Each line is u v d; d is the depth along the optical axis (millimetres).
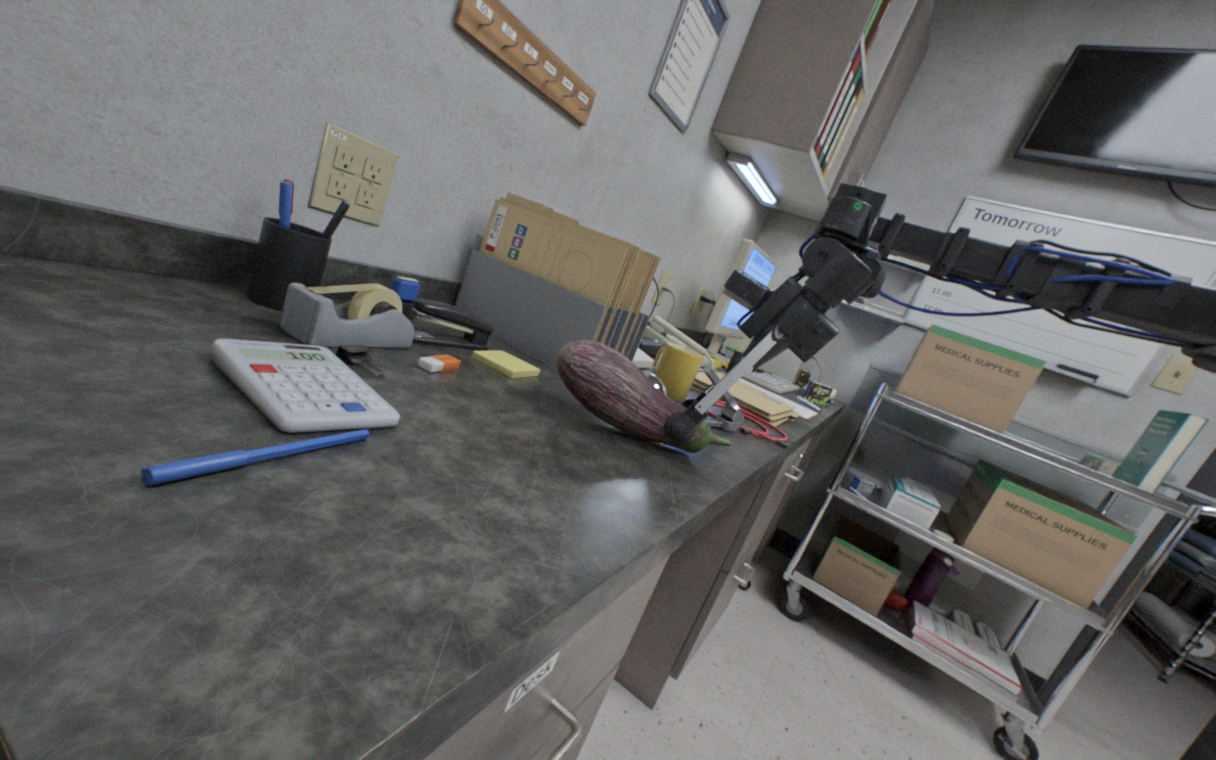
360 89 732
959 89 2066
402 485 381
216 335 514
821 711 1481
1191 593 3261
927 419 2125
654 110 1330
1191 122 1723
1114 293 543
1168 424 1462
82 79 529
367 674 229
